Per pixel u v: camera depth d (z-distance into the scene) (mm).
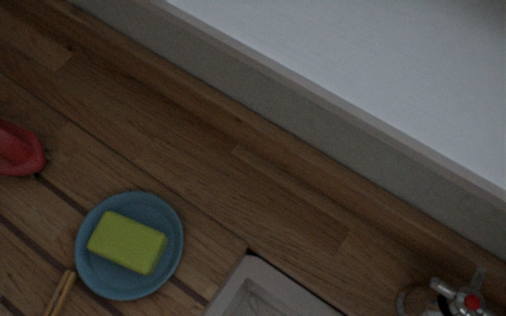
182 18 317
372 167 392
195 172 489
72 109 522
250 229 462
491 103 283
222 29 307
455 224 385
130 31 472
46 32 573
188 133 510
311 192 480
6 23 580
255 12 314
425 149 271
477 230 369
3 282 435
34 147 461
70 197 474
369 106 281
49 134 507
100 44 513
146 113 521
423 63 296
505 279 374
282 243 456
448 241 388
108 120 516
